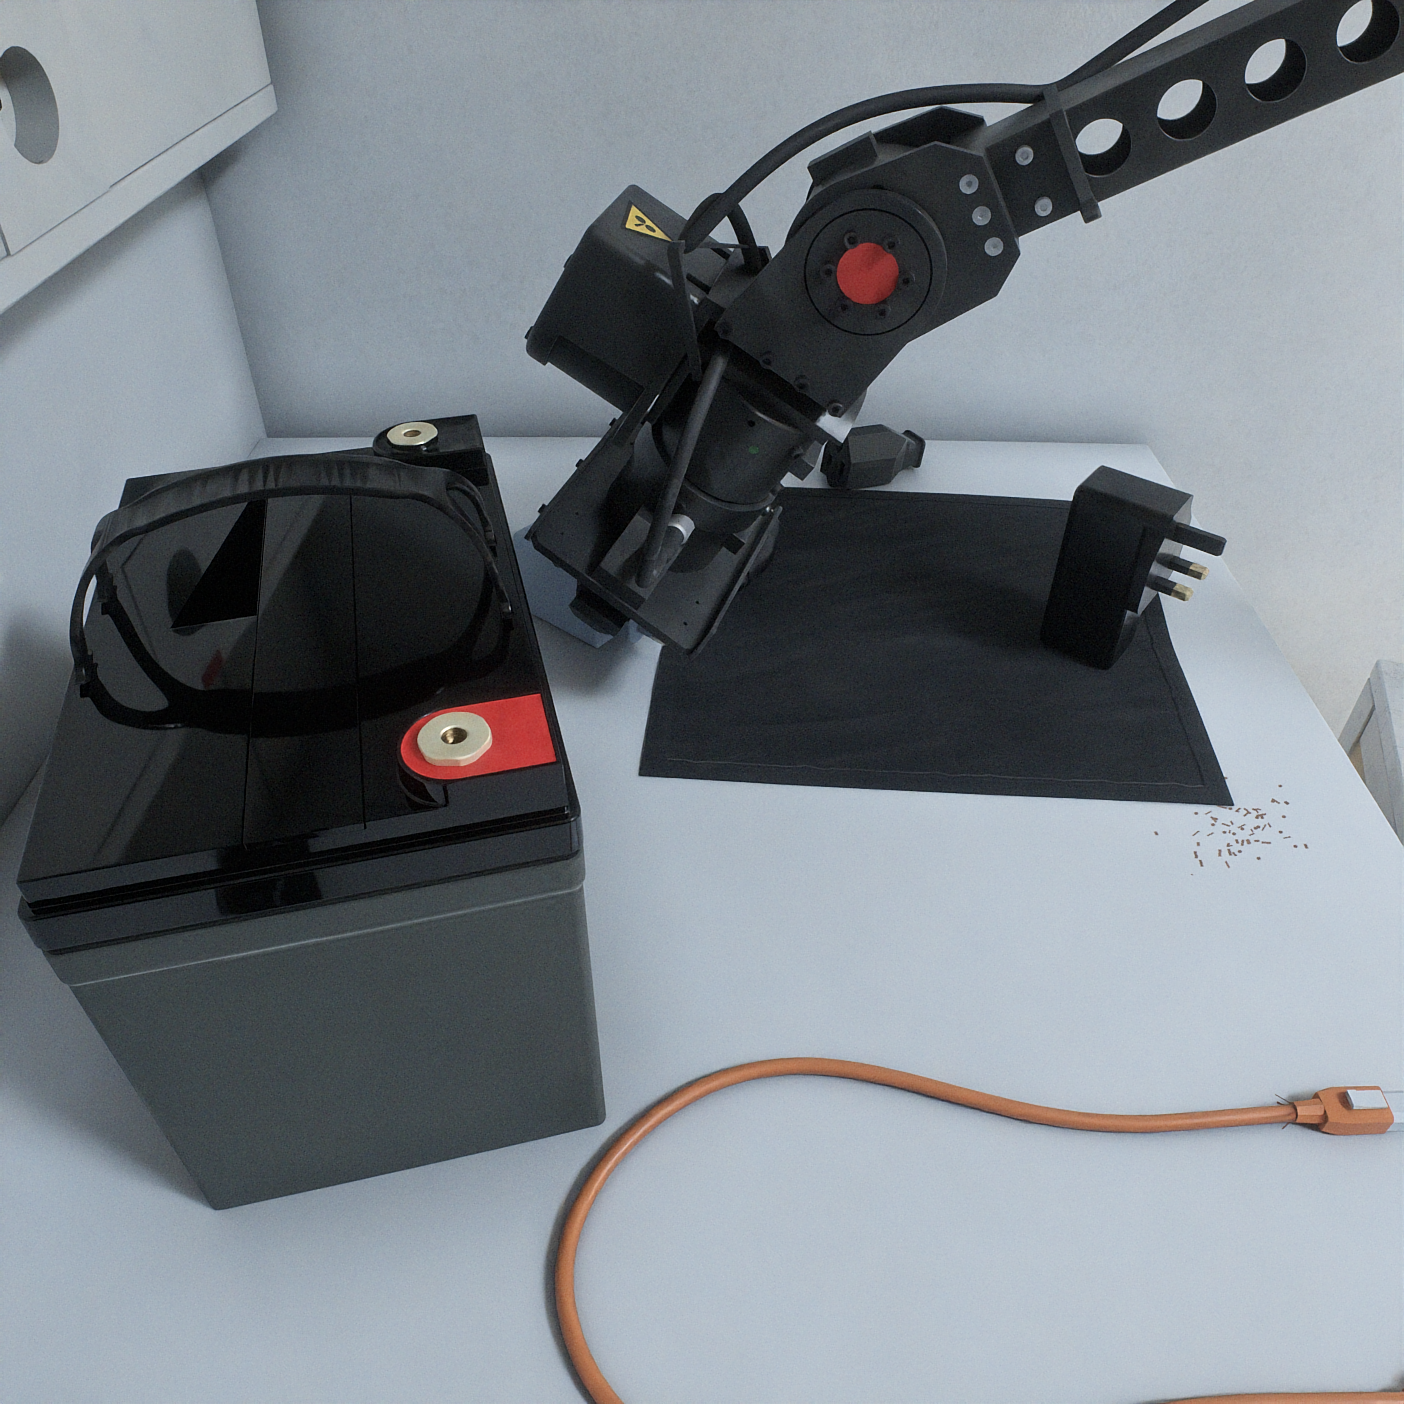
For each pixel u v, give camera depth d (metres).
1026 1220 0.333
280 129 0.619
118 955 0.251
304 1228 0.330
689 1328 0.309
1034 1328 0.308
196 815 0.250
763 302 0.378
